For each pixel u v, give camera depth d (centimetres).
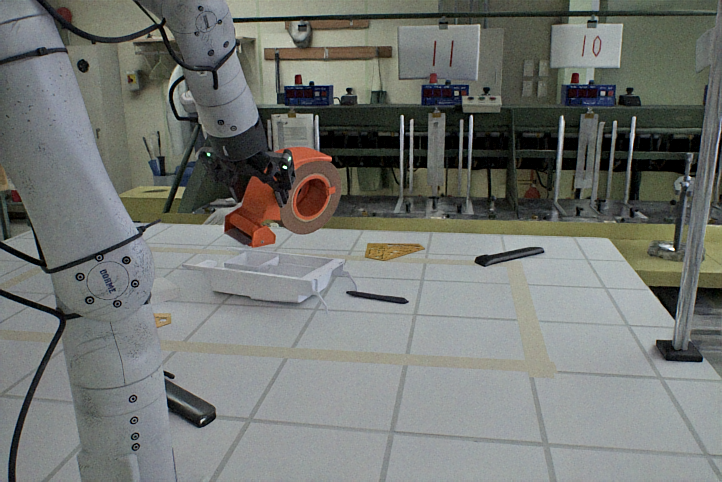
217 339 110.4
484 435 80.8
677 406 86.6
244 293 128.5
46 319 119.7
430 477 72.7
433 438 80.4
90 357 57.4
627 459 75.2
